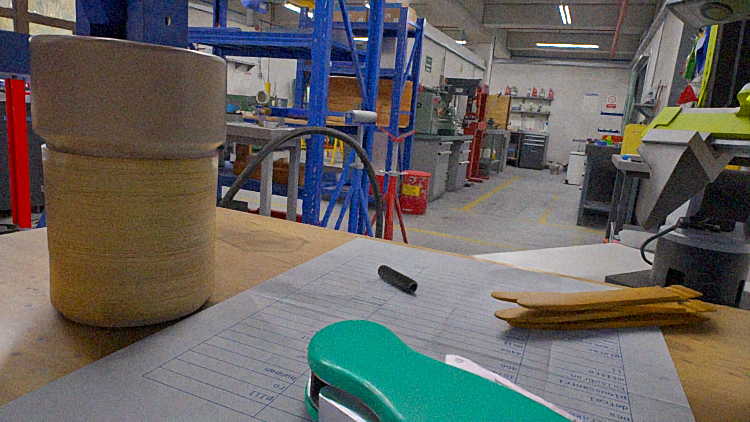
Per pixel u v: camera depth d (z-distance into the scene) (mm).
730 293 546
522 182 8847
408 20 4761
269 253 341
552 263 708
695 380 216
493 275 335
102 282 207
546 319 247
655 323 271
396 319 249
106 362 186
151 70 192
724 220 549
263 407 168
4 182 3533
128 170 199
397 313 257
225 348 205
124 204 201
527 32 11080
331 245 375
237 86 9863
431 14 9195
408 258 357
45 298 238
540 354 225
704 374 222
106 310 209
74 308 210
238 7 9529
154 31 416
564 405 185
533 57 11894
